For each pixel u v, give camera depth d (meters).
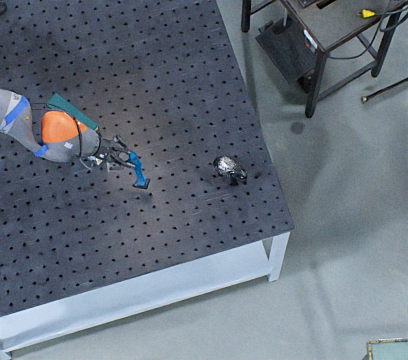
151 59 3.850
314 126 4.665
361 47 4.799
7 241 3.611
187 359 4.307
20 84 3.821
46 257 3.589
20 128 3.178
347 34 3.976
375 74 4.701
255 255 4.218
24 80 3.826
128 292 4.171
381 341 3.562
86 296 4.167
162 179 3.684
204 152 3.718
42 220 3.636
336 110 4.691
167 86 3.810
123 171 3.697
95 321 4.131
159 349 4.323
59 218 3.638
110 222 3.631
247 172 3.689
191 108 3.779
